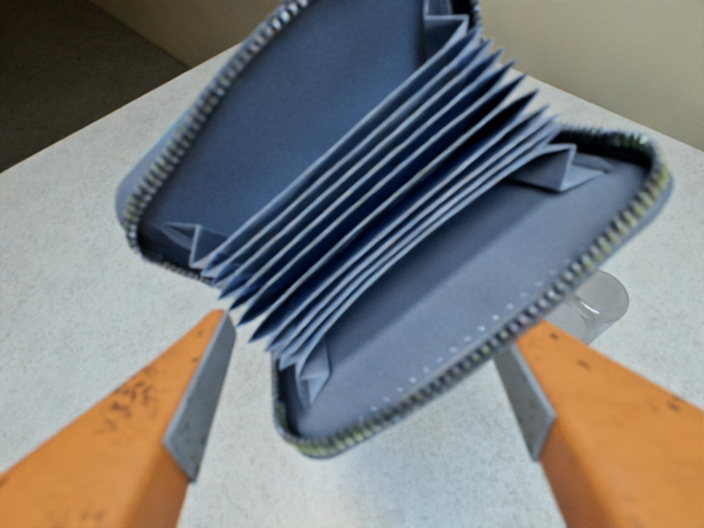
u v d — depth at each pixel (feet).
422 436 1.248
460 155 0.405
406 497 1.162
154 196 0.331
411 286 0.374
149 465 0.207
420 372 0.291
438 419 1.272
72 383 1.406
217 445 1.268
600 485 0.178
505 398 1.295
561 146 0.315
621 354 1.350
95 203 1.872
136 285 1.612
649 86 2.056
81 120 6.190
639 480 0.174
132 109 2.251
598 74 2.194
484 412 1.276
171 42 6.556
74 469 0.204
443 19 0.316
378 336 0.355
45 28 7.868
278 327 0.348
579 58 2.209
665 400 0.211
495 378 1.331
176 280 1.614
